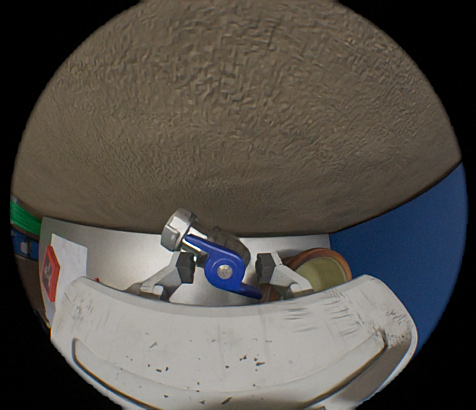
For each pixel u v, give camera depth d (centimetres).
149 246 26.8
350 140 6.4
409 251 11.7
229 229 28.9
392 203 16.9
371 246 22.4
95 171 7.8
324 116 5.3
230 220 22.6
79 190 9.8
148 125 5.6
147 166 8.8
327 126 5.9
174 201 15.0
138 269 24.4
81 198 11.7
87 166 6.9
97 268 21.2
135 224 25.1
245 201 15.6
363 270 23.4
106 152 6.4
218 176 10.8
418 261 8.8
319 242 33.9
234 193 13.7
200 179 11.1
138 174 9.5
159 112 5.0
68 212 16.8
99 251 22.9
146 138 6.4
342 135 6.2
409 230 12.5
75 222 26.3
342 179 10.9
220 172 10.3
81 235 22.4
